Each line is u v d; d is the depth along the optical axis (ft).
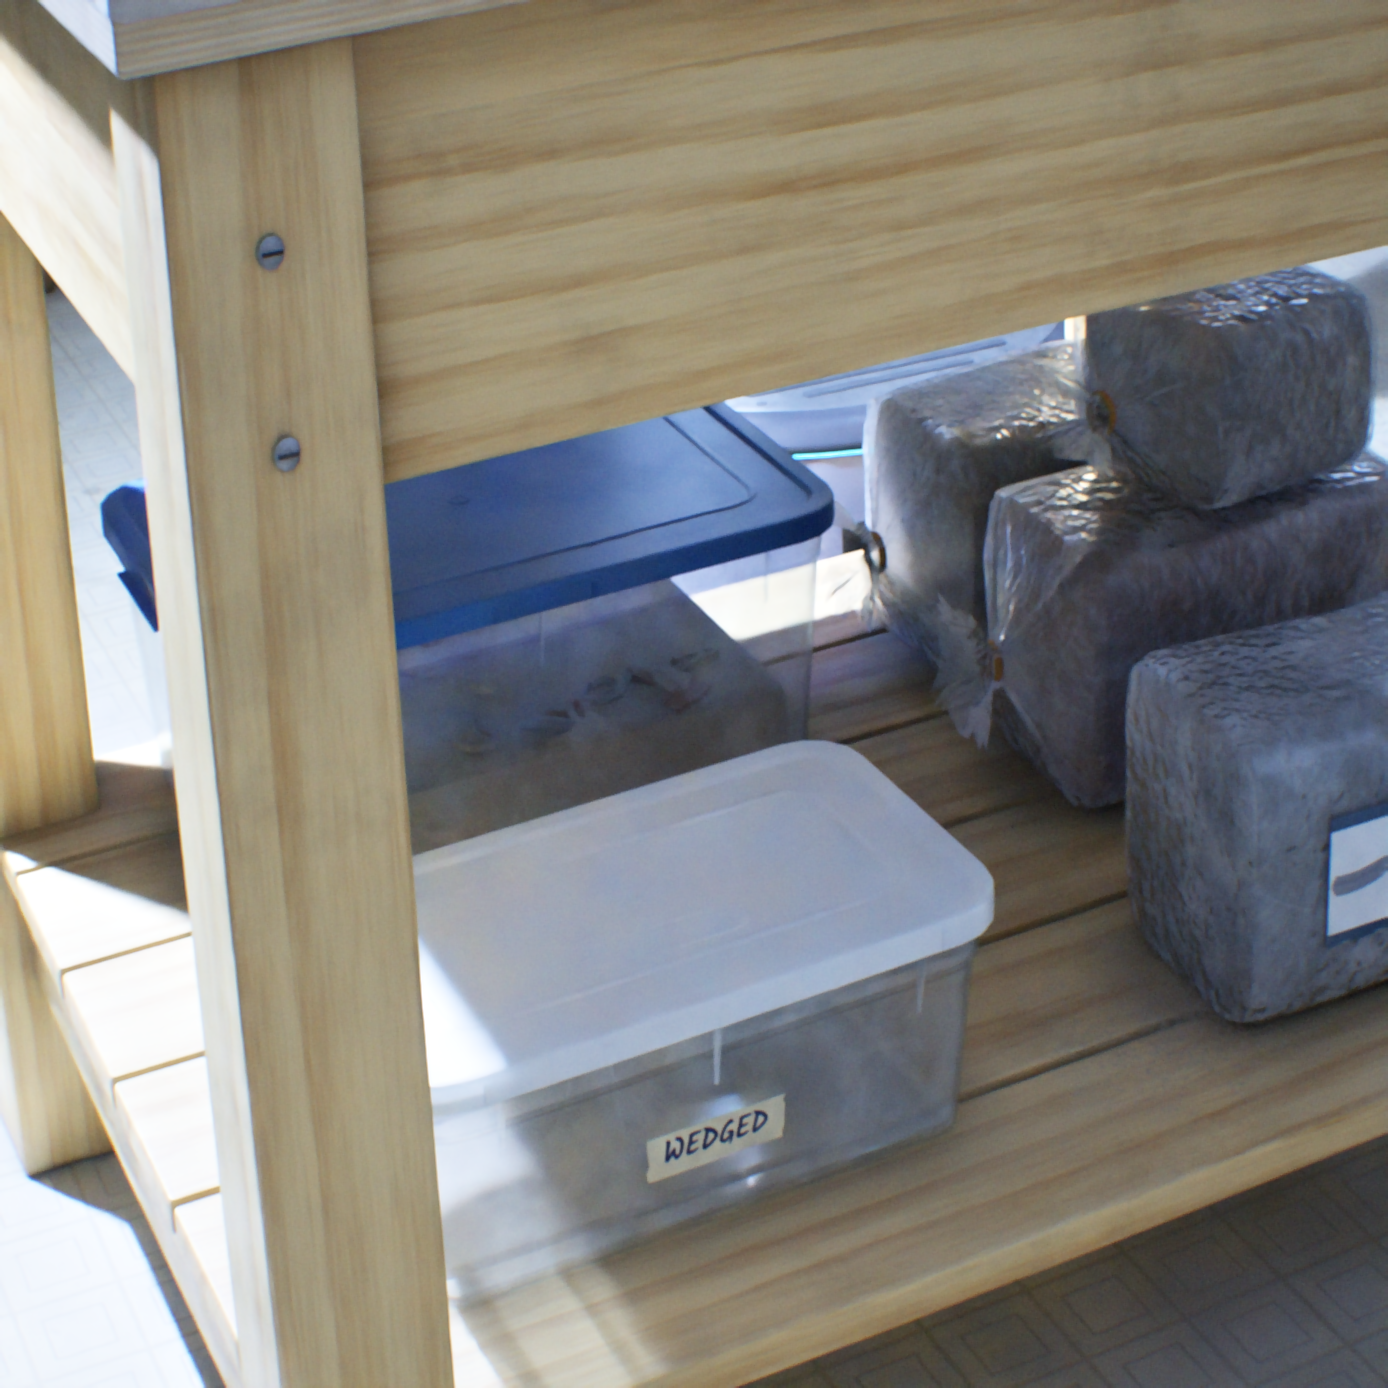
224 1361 5.251
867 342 4.424
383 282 4.068
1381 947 5.483
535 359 4.200
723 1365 4.789
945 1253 4.971
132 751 6.685
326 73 3.857
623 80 4.135
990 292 4.492
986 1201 5.088
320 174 3.893
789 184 4.293
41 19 4.761
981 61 4.371
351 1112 4.318
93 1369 6.043
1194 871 5.518
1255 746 5.304
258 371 3.934
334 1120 4.309
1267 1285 6.076
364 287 3.966
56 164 4.829
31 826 6.396
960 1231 5.021
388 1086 4.332
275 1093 4.254
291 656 4.072
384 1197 4.383
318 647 4.086
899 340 4.447
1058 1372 5.886
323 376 3.976
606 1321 4.867
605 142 4.150
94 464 10.245
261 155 3.850
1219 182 4.616
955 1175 5.158
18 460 6.152
